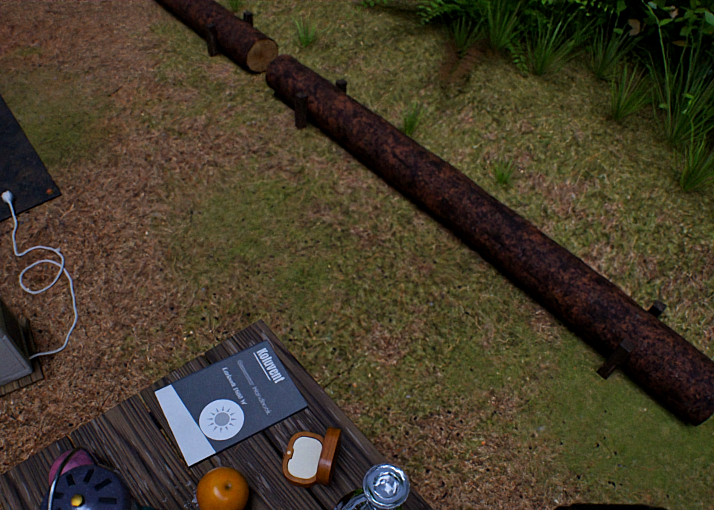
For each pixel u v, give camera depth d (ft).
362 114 6.955
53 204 6.181
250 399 2.639
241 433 2.513
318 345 5.253
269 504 2.317
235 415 2.572
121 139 7.129
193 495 2.305
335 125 7.126
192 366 2.749
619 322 5.098
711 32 7.082
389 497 1.790
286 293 5.644
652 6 6.646
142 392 2.616
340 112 7.066
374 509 1.934
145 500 2.262
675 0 7.431
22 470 2.276
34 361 4.744
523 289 5.984
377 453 2.533
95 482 1.557
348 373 5.071
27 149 6.773
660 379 4.863
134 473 2.338
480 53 7.834
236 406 2.605
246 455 2.461
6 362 4.370
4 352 4.283
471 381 5.133
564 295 5.411
